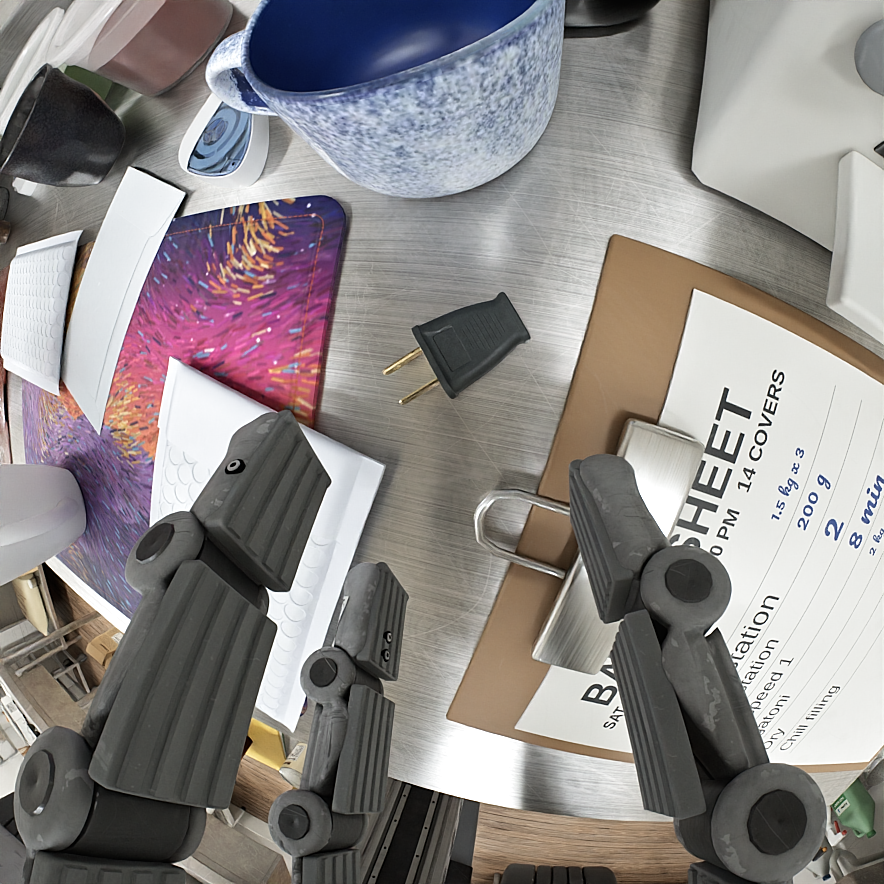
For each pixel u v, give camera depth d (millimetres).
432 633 149
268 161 132
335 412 142
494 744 153
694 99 90
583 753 140
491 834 1352
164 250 149
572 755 145
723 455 108
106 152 141
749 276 100
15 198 202
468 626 145
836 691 104
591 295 116
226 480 52
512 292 121
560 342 120
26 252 183
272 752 1216
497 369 127
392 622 96
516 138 87
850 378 90
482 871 1455
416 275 127
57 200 177
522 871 160
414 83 56
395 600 102
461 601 143
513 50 53
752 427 104
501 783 158
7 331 195
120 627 220
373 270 130
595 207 109
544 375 123
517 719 143
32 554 149
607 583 54
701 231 102
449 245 123
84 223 169
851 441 94
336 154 86
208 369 151
